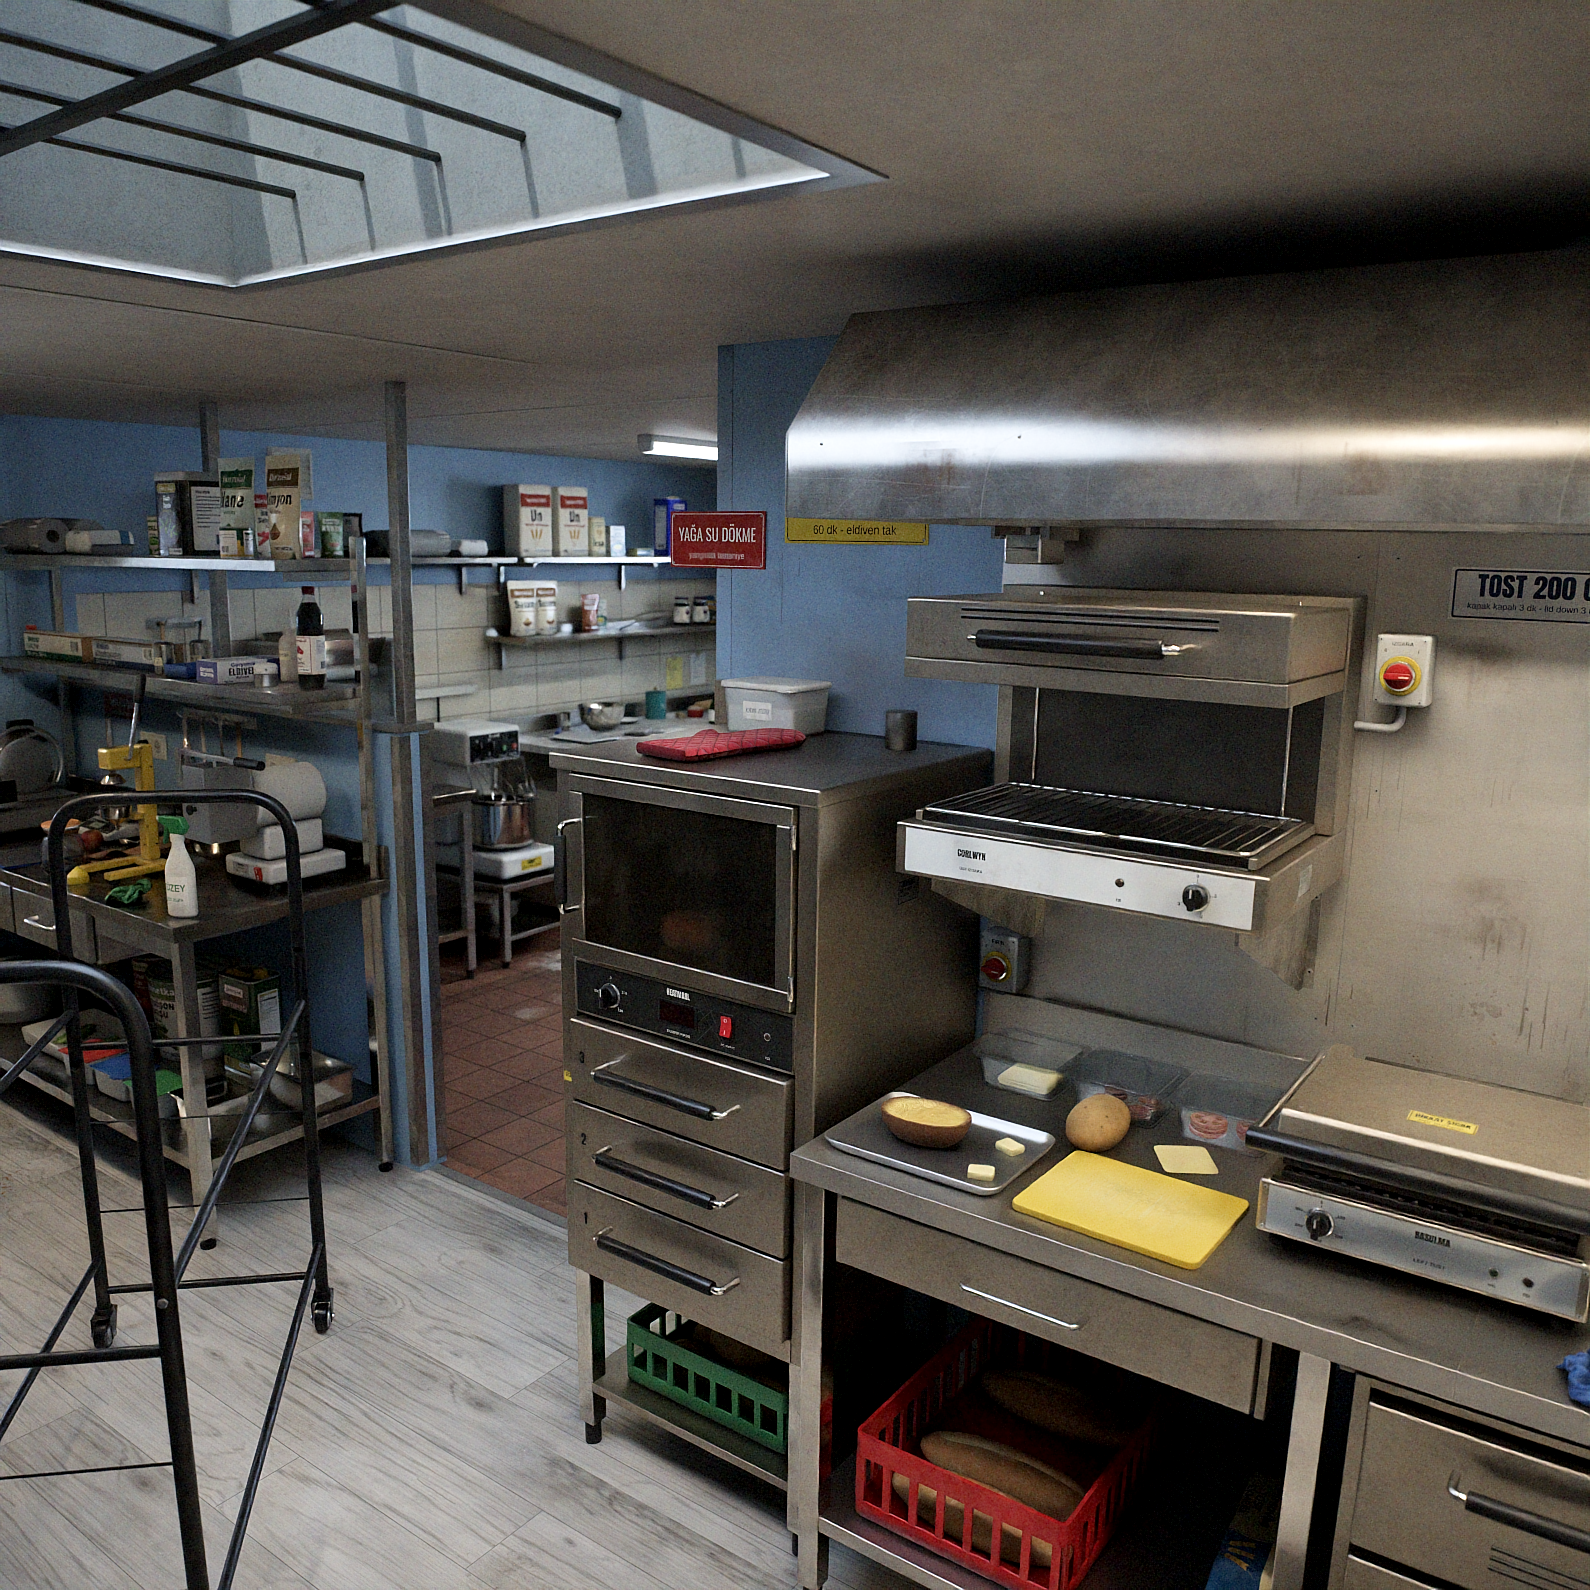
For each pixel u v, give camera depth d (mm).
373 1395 2784
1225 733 2147
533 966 5665
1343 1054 2009
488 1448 2628
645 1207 2401
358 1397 2776
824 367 1892
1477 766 2022
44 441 4425
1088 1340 1806
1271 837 2043
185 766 3377
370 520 5540
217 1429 2657
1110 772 2274
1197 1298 1692
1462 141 1271
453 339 2693
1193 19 998
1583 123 1200
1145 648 1800
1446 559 2005
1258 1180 1986
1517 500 1333
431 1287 3203
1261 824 2030
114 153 1776
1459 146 1287
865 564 2618
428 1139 3805
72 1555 2300
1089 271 1940
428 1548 2353
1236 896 1831
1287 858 1922
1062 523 2149
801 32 1044
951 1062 2435
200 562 3504
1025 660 1977
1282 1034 2264
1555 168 1345
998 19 1010
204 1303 3105
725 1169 2264
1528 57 1045
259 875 3476
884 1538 2135
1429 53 1047
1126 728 2245
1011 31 1033
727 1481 2549
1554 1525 1433
